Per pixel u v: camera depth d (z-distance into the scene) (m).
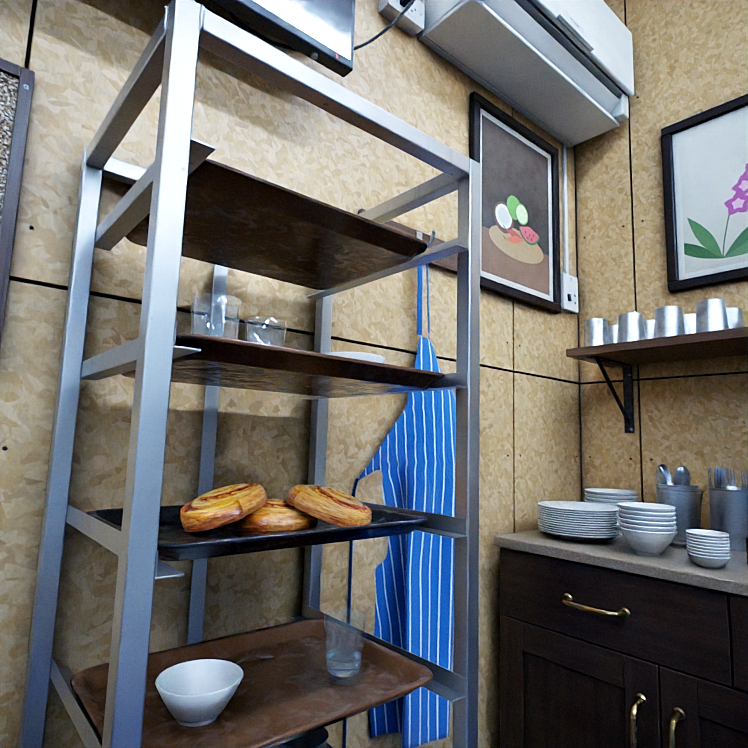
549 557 1.228
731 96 1.500
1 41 0.767
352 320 1.150
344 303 1.139
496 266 1.492
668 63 1.646
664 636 1.025
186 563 0.878
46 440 0.763
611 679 1.092
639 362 1.577
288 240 0.753
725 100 1.511
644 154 1.673
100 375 0.729
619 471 1.626
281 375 0.648
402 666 0.752
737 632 0.937
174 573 0.471
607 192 1.755
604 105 1.653
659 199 1.622
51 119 0.801
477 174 0.799
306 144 1.108
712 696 0.956
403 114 1.308
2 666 0.710
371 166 1.224
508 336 1.519
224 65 0.998
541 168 1.692
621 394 1.647
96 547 0.794
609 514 1.269
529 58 1.418
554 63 1.474
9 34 0.774
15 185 0.749
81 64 0.835
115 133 0.710
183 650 0.774
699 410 1.476
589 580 1.149
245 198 0.628
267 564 0.973
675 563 1.069
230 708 0.644
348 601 1.079
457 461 0.747
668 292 1.573
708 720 0.963
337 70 1.042
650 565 1.048
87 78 0.839
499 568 1.407
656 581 1.047
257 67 0.576
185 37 0.512
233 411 0.954
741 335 1.195
